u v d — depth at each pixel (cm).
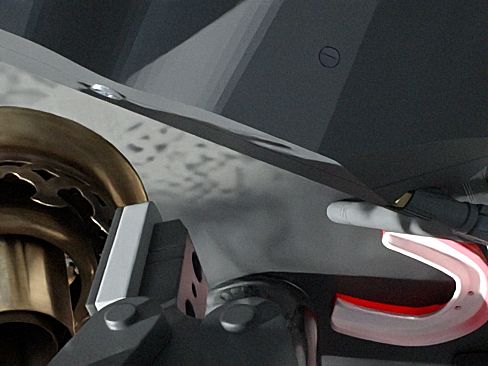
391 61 17.0
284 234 31.3
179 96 16.1
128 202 19.2
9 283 15.3
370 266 32.3
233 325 11.6
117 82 16.3
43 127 17.6
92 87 17.5
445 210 20.5
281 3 16.3
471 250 30.3
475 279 32.0
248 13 16.2
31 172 16.4
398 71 17.1
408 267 32.3
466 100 18.0
